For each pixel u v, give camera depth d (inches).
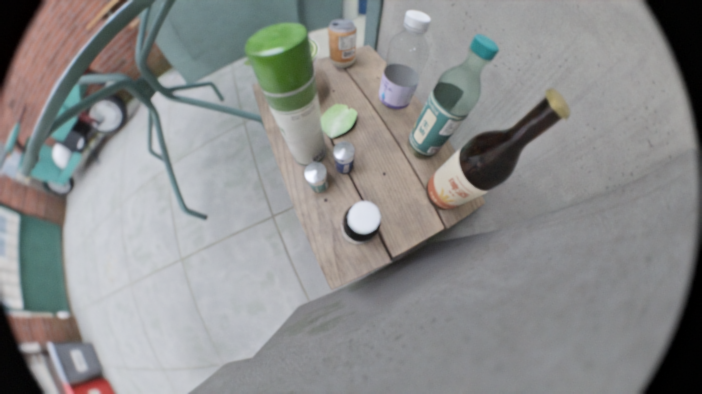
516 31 5.66
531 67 6.15
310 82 7.73
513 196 11.30
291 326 16.05
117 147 34.56
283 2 30.84
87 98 6.73
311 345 8.31
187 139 34.00
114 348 18.84
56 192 22.80
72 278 21.81
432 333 5.14
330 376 4.97
